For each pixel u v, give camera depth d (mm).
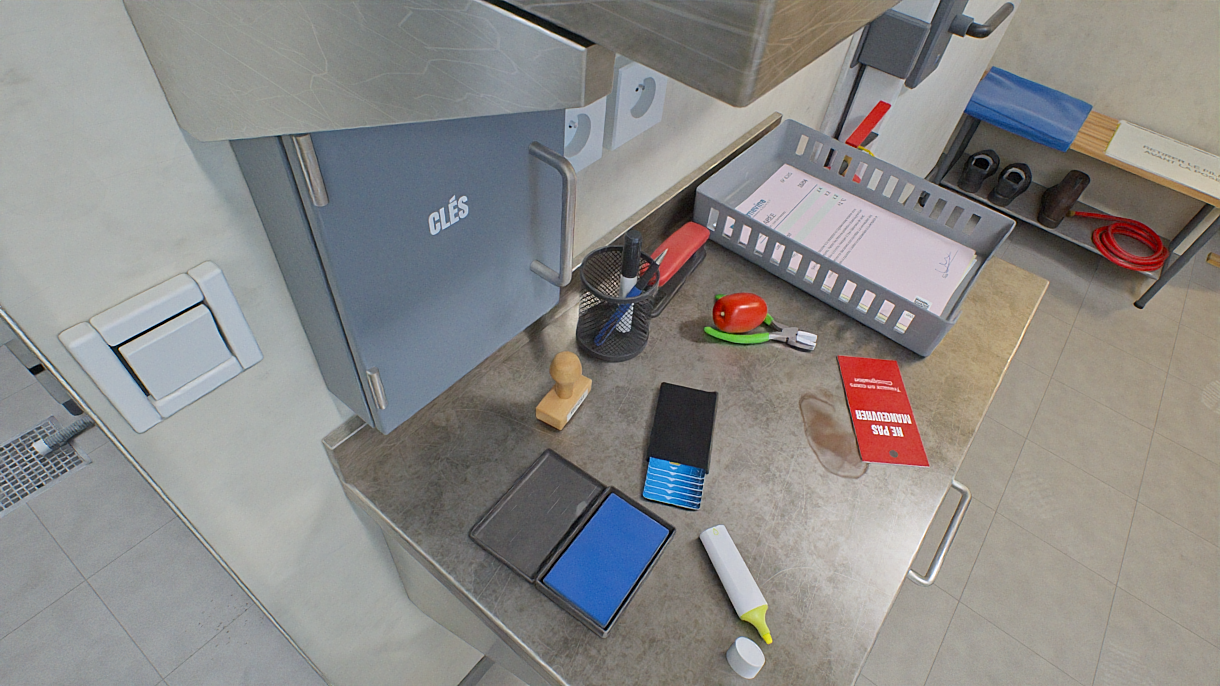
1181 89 2164
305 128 245
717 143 890
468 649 1180
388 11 176
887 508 628
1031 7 2289
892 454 667
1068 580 1598
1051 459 1837
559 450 633
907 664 1427
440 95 183
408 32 176
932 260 878
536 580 532
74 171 306
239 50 243
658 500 604
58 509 1463
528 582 543
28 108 281
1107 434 1919
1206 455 1904
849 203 946
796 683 515
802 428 680
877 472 654
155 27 280
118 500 1490
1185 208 2336
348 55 200
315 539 618
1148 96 2227
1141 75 2207
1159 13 2094
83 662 1272
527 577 540
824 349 759
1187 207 2331
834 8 136
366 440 575
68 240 319
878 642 1452
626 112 630
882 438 679
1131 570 1633
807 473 644
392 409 485
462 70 171
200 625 1336
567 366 608
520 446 632
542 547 564
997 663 1448
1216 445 1934
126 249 343
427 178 391
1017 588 1571
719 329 763
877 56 1116
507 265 507
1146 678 1460
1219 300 2398
